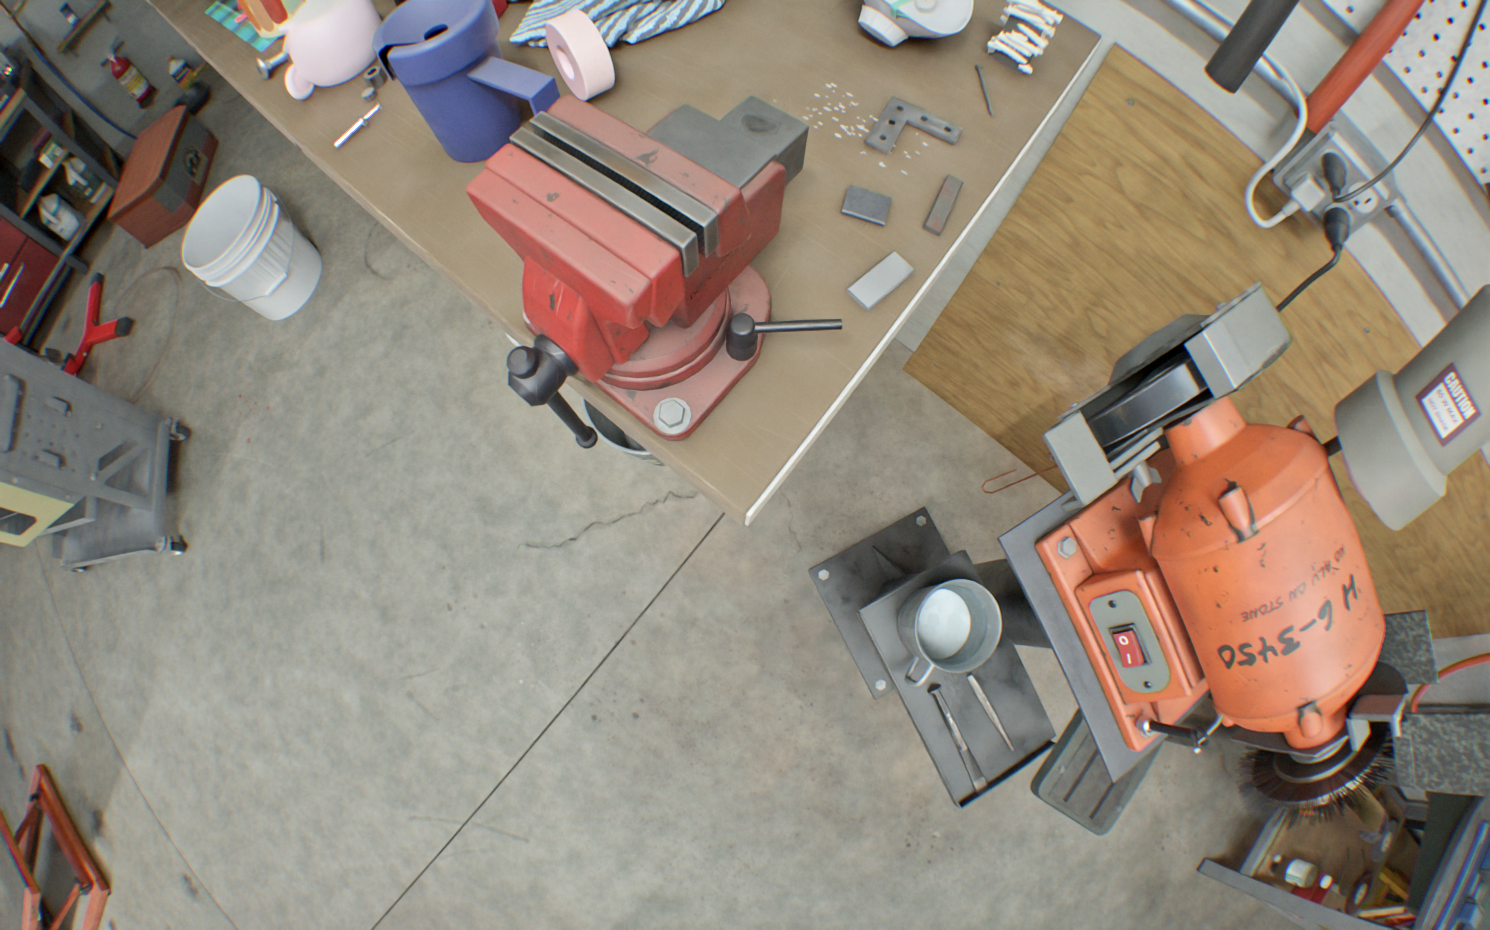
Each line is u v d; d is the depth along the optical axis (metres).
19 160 1.108
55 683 1.030
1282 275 0.485
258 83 0.444
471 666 1.164
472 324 1.395
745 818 1.081
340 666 1.149
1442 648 0.513
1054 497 1.277
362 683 1.140
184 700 1.084
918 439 1.316
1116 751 0.375
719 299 0.316
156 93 1.684
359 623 1.181
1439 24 0.142
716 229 0.219
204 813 0.989
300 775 1.059
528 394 0.268
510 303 0.355
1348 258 0.393
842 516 1.266
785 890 1.030
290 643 1.157
